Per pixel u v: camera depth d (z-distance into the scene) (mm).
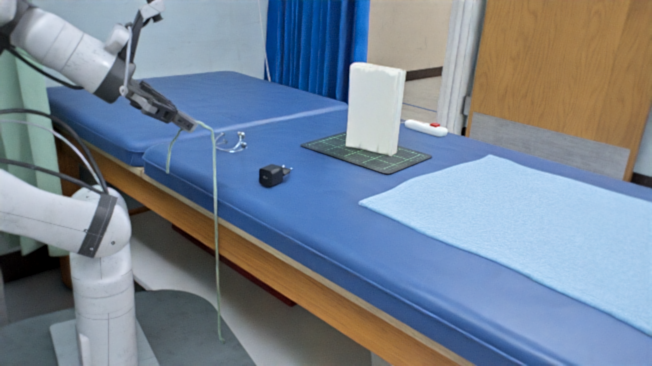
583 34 2779
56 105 1458
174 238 1685
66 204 814
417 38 5249
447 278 746
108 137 1270
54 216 808
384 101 1170
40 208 799
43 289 1749
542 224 916
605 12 2690
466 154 1251
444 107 3413
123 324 931
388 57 5030
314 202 949
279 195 972
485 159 1211
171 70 1953
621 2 2634
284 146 1224
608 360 609
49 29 791
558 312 684
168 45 1917
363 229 865
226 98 1605
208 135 1276
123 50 850
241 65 2157
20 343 1056
